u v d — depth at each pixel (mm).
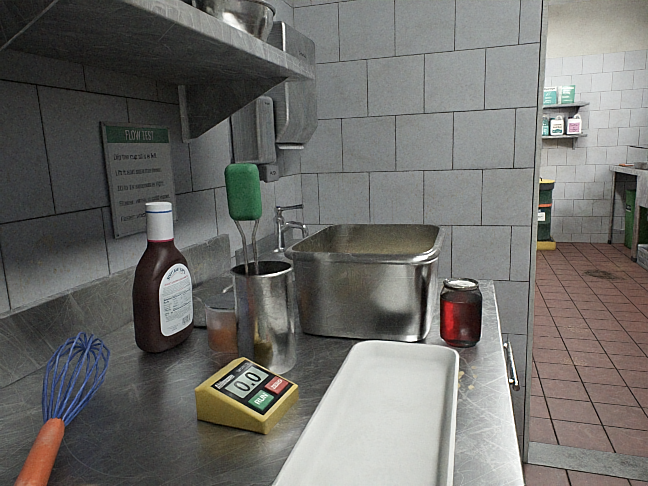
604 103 5519
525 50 1614
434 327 851
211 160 1258
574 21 5457
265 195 1591
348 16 1753
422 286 764
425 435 532
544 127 5564
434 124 1738
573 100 5453
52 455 484
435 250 771
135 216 968
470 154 1723
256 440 538
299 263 805
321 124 1855
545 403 2296
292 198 1833
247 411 551
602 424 2116
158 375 706
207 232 1245
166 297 770
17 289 729
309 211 1935
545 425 2119
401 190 1815
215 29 679
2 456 530
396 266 755
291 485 442
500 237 1746
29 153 744
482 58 1655
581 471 1822
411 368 693
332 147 1860
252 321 670
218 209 1297
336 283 790
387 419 566
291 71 976
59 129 797
